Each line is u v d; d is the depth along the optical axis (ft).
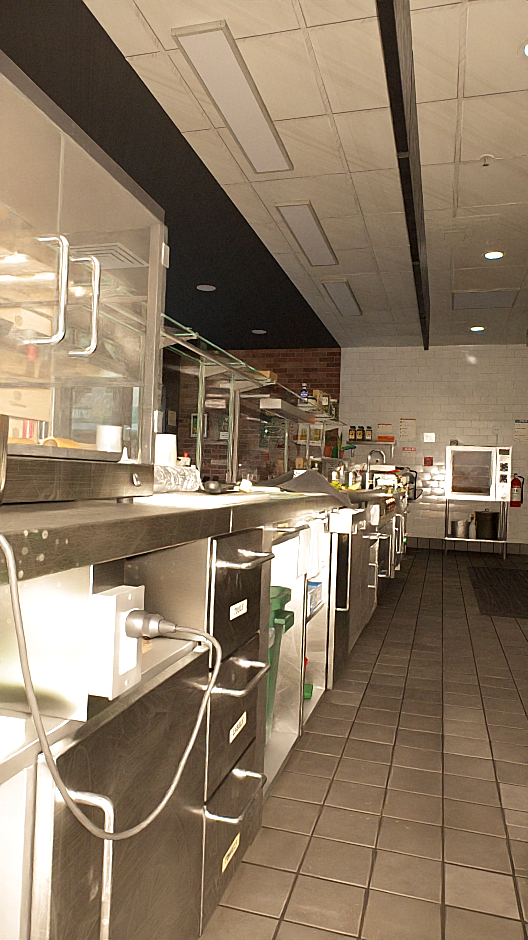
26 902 2.099
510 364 27.289
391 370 28.674
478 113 10.405
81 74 9.761
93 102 10.492
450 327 24.712
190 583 3.478
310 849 5.003
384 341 27.668
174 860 3.101
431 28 8.495
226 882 3.907
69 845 2.194
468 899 4.478
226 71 9.412
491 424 27.440
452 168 12.248
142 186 13.512
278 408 14.078
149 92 10.159
